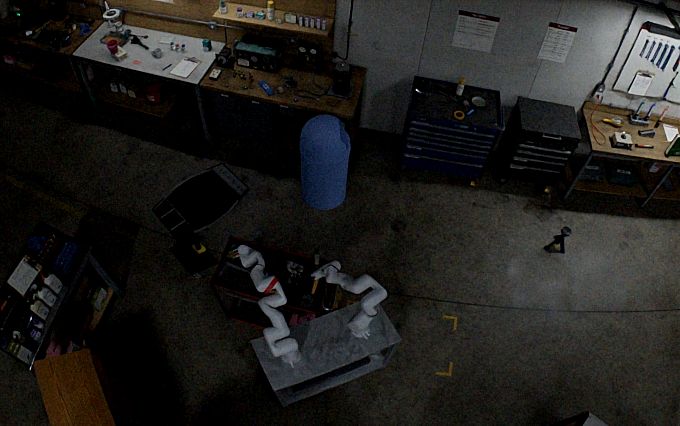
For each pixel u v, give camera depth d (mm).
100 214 3997
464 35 4459
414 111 4411
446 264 4117
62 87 5133
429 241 4317
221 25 4816
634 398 2881
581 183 4763
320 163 4029
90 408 1808
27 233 3573
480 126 4342
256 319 3341
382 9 4440
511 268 4108
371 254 4145
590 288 3912
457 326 3593
